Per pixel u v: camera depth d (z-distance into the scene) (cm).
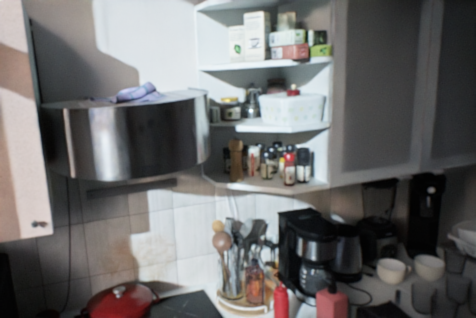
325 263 158.4
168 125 113.0
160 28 155.8
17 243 159.8
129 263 172.8
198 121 121.4
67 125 116.6
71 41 149.3
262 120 154.6
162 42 157.1
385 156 147.9
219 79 163.1
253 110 159.5
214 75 162.2
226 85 164.3
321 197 188.5
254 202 180.8
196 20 156.0
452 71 147.0
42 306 167.7
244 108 163.9
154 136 112.0
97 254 168.6
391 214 200.2
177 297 173.8
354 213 194.8
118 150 111.9
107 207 165.3
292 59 131.5
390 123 145.4
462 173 204.4
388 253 180.4
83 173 117.3
